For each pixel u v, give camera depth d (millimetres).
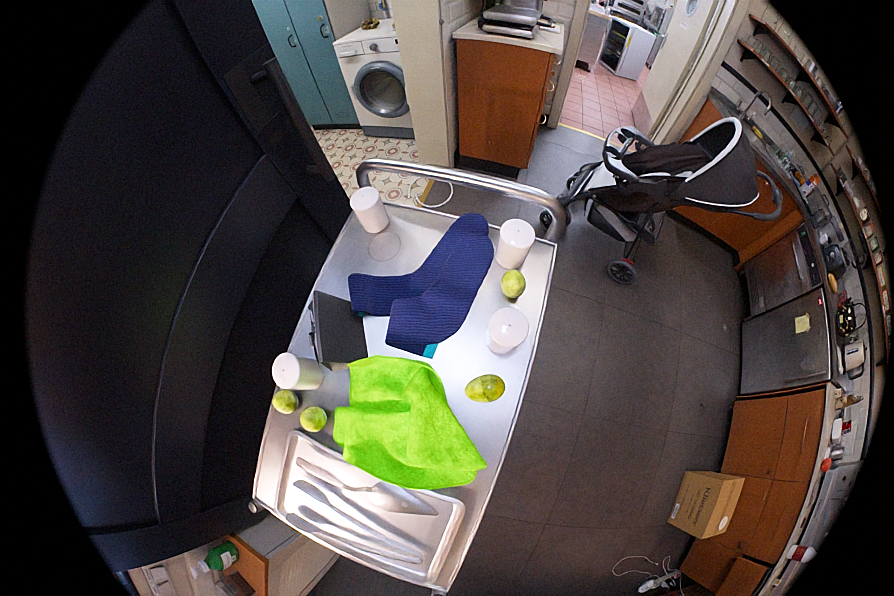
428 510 321
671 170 899
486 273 431
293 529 491
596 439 1089
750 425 775
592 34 1643
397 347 397
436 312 406
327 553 699
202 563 177
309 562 536
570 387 1174
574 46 1012
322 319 326
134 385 153
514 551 926
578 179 1258
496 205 1487
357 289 397
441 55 787
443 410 355
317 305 325
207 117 175
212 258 274
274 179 345
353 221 476
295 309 527
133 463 119
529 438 1111
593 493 1001
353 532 308
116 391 118
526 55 770
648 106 1489
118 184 87
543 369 1206
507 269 436
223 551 254
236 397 379
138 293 159
